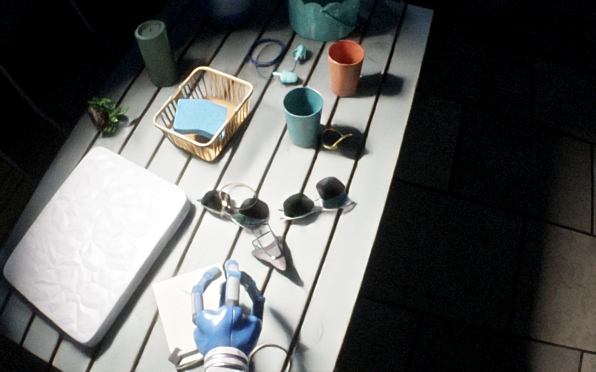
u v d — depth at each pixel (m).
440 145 1.839
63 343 0.757
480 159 1.800
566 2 2.361
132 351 0.754
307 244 0.853
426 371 1.397
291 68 1.075
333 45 0.967
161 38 0.950
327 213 0.884
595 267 1.540
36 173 1.826
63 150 0.979
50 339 0.760
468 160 1.799
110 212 0.855
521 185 1.735
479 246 1.612
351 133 0.976
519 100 1.956
